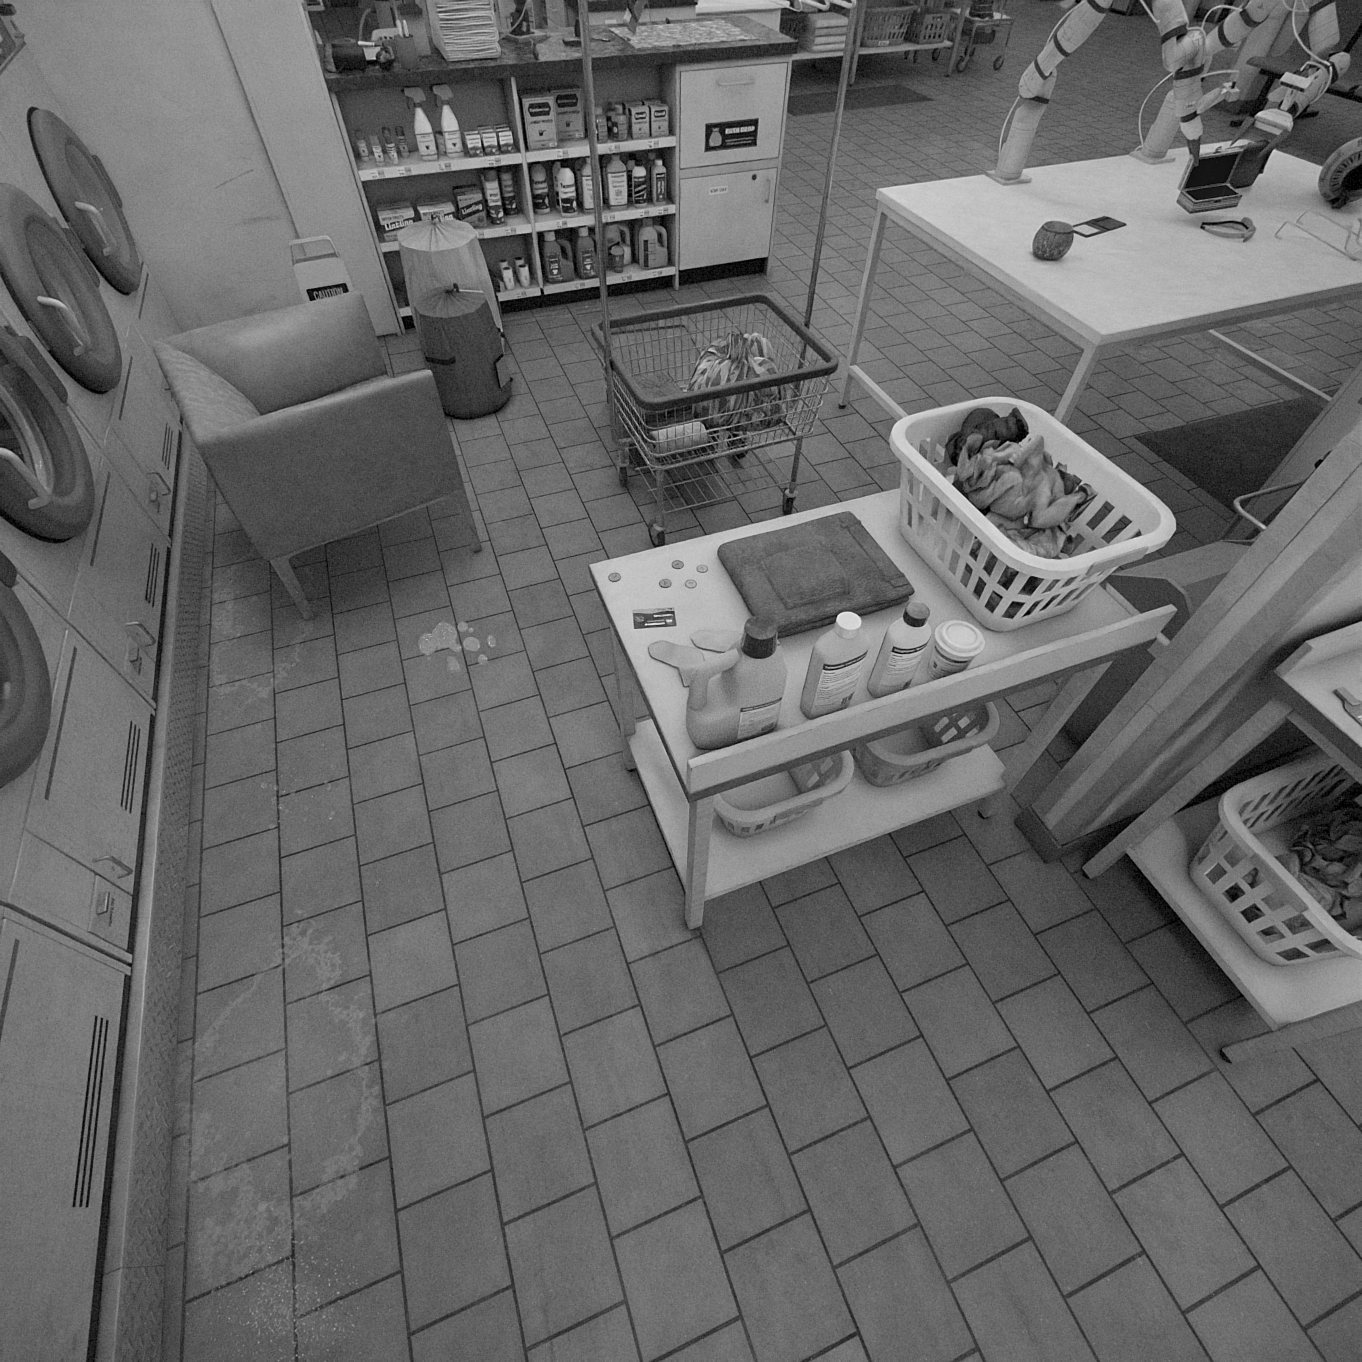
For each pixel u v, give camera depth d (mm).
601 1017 1699
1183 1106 1594
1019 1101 1597
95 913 1537
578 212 3726
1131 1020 1704
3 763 1326
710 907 1868
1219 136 6061
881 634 1398
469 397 3197
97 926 1531
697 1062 1641
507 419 3290
